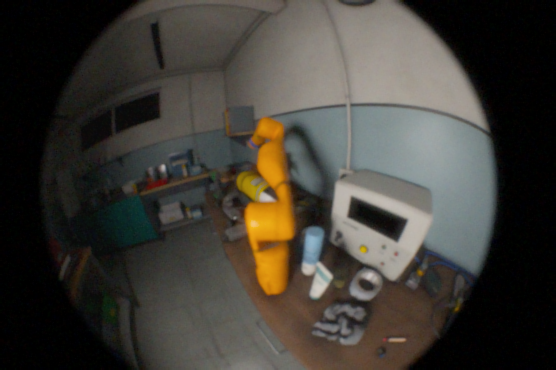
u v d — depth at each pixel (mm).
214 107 2215
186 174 1931
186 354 418
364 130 588
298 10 450
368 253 404
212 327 754
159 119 1832
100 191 1372
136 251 1502
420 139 339
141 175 1864
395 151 473
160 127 1832
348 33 357
